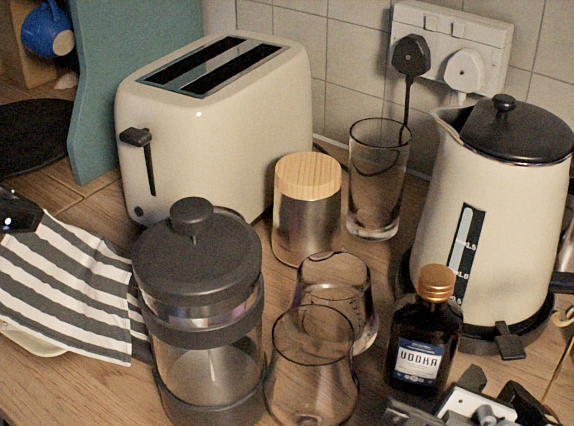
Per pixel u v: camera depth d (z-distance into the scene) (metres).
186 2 0.930
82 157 0.879
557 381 0.553
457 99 0.703
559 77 0.656
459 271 0.558
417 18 0.700
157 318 0.432
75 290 0.514
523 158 0.483
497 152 0.490
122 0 0.828
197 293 0.403
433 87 0.775
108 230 0.761
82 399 0.546
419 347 0.507
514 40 0.671
